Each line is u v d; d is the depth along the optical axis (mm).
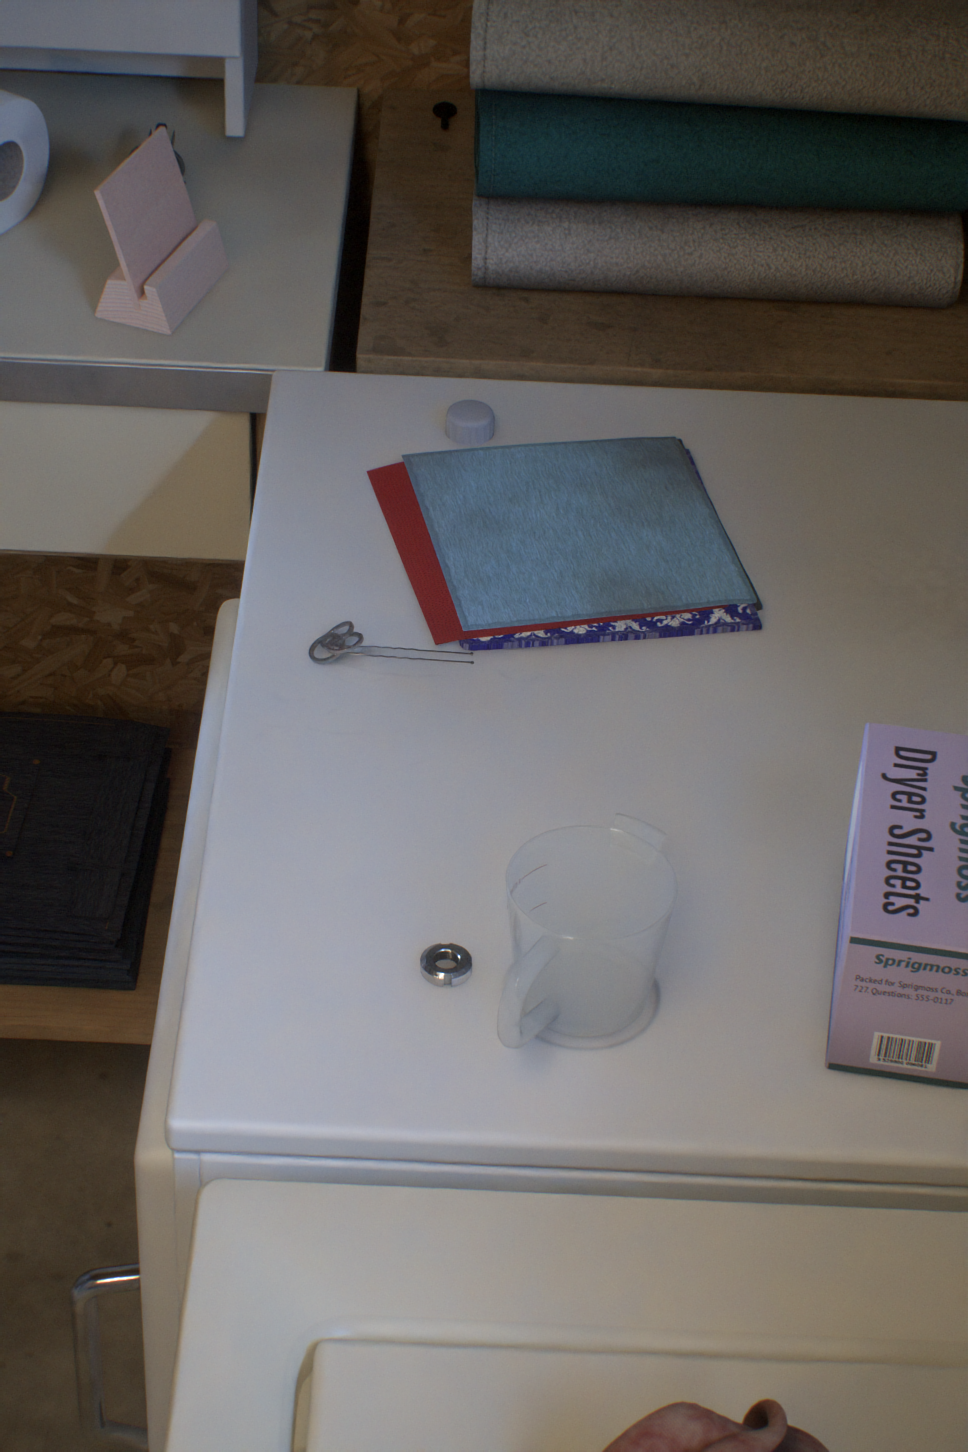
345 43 2248
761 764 1614
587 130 1936
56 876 2413
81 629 2625
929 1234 1351
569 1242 1339
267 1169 1405
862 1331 1305
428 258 2065
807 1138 1395
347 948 1486
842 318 2022
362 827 1560
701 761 1614
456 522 1773
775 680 1674
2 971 2420
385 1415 1257
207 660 2644
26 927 2379
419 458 1827
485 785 1591
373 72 2263
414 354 1964
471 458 1828
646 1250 1337
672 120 1938
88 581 2590
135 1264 1654
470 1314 1304
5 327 1971
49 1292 2453
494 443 1856
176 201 2005
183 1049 1426
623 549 1758
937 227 1996
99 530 2041
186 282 1988
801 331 2007
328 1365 1277
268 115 2225
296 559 1749
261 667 1665
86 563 2577
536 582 1728
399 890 1522
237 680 1655
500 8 1902
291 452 1839
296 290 2024
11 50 2227
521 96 1955
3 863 2422
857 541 1786
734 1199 1410
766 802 1589
